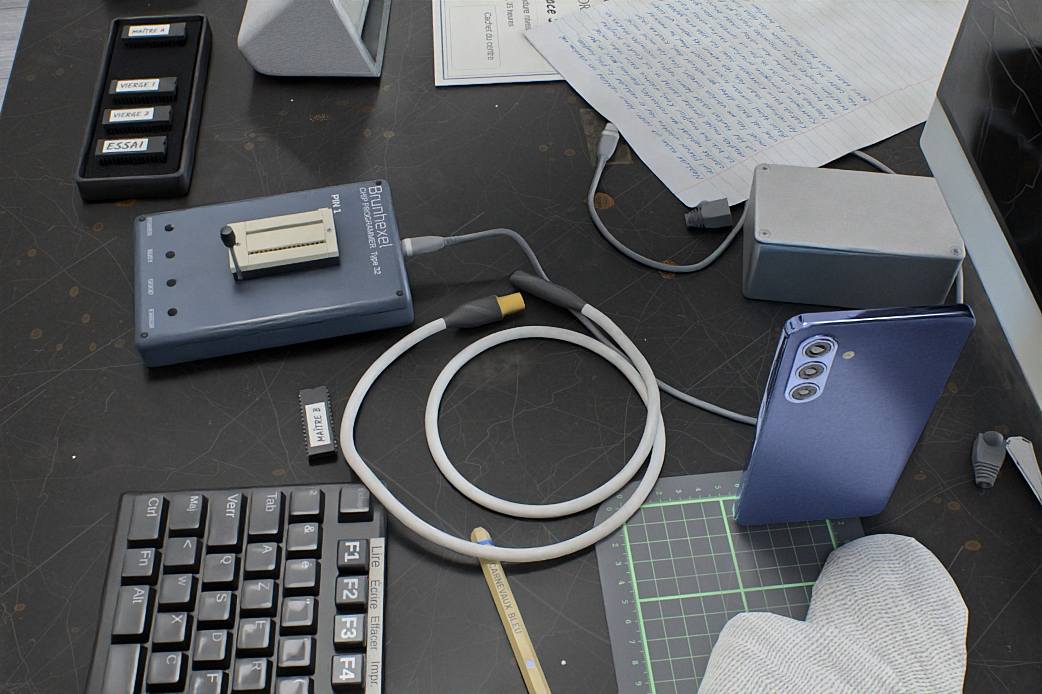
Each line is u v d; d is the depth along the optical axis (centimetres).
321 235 64.0
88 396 62.3
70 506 58.2
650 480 58.1
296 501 56.2
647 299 66.4
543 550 55.6
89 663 53.2
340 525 56.2
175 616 52.6
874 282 63.9
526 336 64.3
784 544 56.6
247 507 56.8
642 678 52.6
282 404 62.0
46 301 66.4
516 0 83.0
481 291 66.8
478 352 63.7
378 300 62.8
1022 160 46.9
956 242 62.3
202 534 55.7
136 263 64.5
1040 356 47.1
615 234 69.4
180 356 62.4
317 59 76.2
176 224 66.2
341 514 55.9
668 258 68.3
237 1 83.3
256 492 56.5
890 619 53.4
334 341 64.6
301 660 51.3
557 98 76.9
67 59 79.5
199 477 59.3
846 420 50.1
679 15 81.6
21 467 59.6
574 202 71.1
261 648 51.7
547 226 69.8
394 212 67.4
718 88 76.7
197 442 60.5
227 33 81.1
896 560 55.4
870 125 74.8
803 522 57.4
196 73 75.7
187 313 62.2
